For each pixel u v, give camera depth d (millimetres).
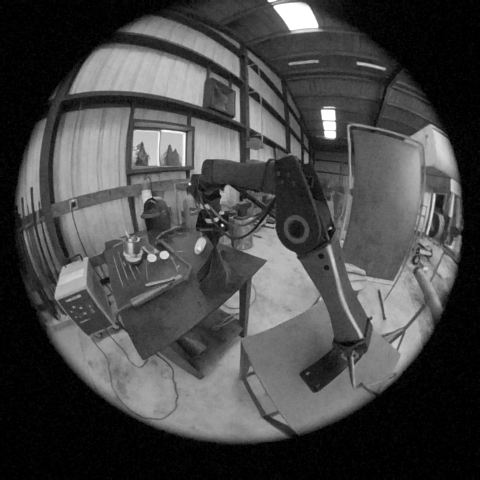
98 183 1031
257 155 3756
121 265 524
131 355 477
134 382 248
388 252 769
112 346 456
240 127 2733
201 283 477
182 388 360
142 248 719
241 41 1697
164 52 838
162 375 419
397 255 693
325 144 11161
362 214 921
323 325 265
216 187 363
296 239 169
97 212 1070
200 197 352
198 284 490
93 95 431
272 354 213
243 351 256
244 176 228
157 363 509
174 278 463
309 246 156
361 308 137
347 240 1056
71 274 462
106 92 552
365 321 120
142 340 215
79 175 783
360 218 940
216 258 479
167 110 1476
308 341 229
